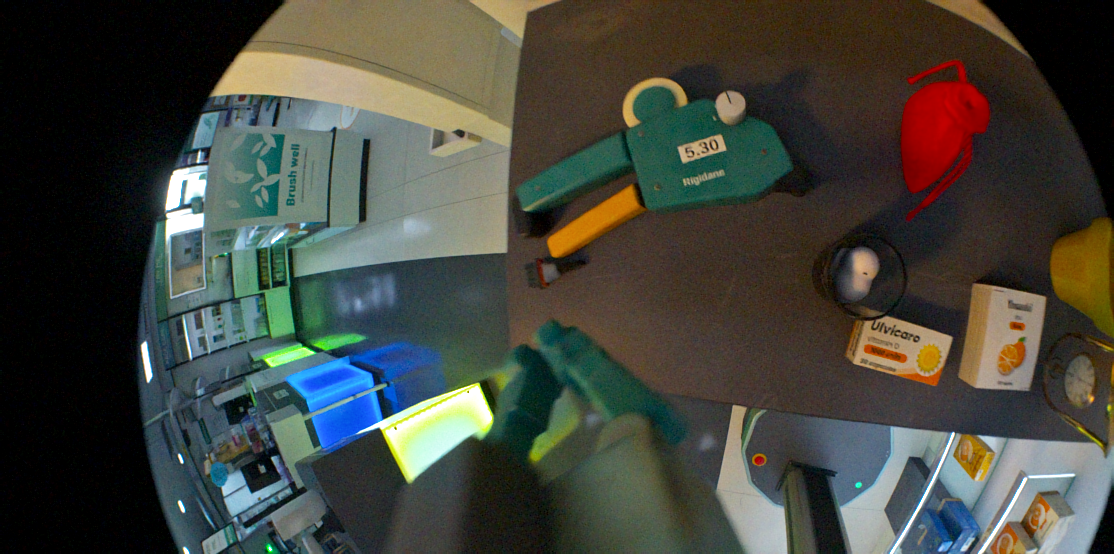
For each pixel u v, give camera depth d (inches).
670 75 8.55
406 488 2.36
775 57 7.22
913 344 7.55
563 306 12.34
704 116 7.61
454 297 61.68
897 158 6.91
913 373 7.73
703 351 10.93
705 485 3.06
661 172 8.52
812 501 29.42
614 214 9.58
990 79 3.96
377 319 76.05
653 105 8.06
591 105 9.74
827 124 7.45
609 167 9.09
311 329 104.02
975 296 6.77
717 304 10.34
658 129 8.15
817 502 29.28
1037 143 3.81
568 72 9.57
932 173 5.44
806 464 35.47
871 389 9.17
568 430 59.89
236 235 39.95
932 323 7.84
